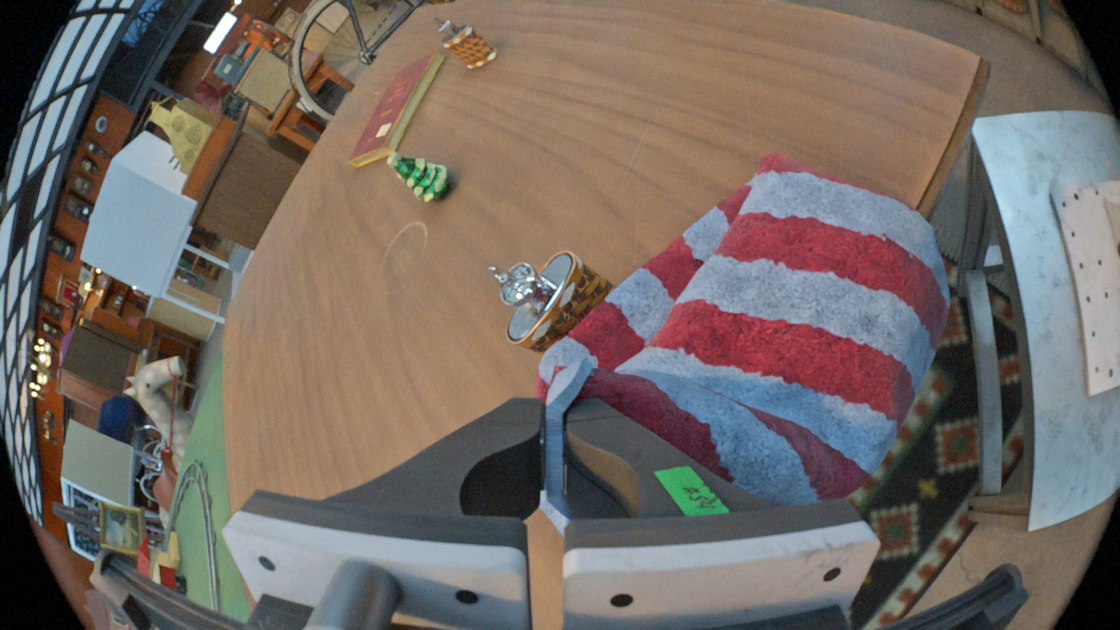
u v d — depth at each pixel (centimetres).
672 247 21.1
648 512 7.6
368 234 49.9
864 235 16.7
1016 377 59.8
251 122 231.4
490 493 9.7
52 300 441.2
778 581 5.2
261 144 209.8
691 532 5.7
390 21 460.1
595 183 30.2
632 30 34.3
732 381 17.7
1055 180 30.4
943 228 78.0
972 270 61.1
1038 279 30.7
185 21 427.9
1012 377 60.4
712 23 29.1
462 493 8.4
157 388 113.1
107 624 112.3
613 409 11.9
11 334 263.0
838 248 17.0
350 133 72.3
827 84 22.0
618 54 34.1
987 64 16.2
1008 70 71.3
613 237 27.5
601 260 27.5
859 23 21.6
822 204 17.9
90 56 253.8
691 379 18.1
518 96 40.7
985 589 5.1
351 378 41.0
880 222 16.7
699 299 18.9
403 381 35.5
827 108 21.6
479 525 5.8
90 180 431.3
